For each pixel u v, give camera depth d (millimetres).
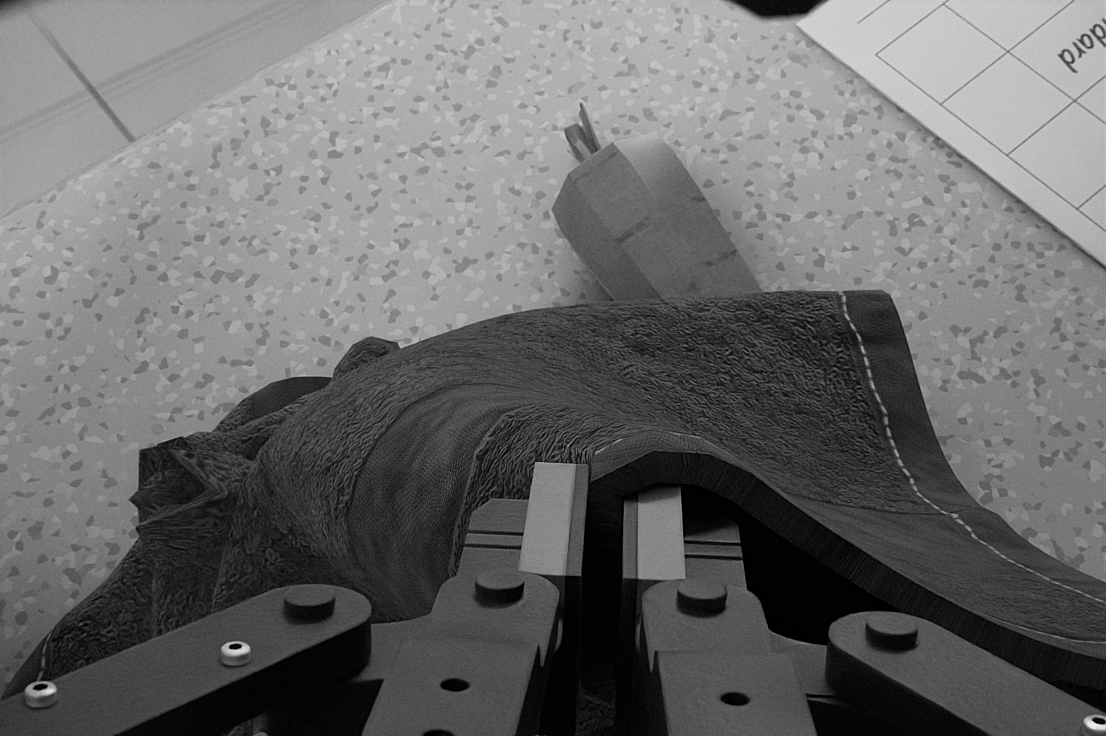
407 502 274
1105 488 400
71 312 430
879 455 347
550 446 242
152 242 440
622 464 214
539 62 467
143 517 370
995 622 239
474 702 152
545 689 174
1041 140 449
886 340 366
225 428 393
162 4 1489
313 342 424
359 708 177
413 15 476
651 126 455
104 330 427
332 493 298
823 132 453
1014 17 469
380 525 282
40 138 1420
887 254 433
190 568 356
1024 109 454
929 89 458
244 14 1482
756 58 466
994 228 437
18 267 437
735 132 454
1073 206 438
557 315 357
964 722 162
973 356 418
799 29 470
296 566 345
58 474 408
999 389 414
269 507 343
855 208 441
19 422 415
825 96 459
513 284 431
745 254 434
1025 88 457
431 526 267
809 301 372
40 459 410
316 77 466
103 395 418
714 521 218
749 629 178
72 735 154
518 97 461
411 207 444
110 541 399
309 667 172
